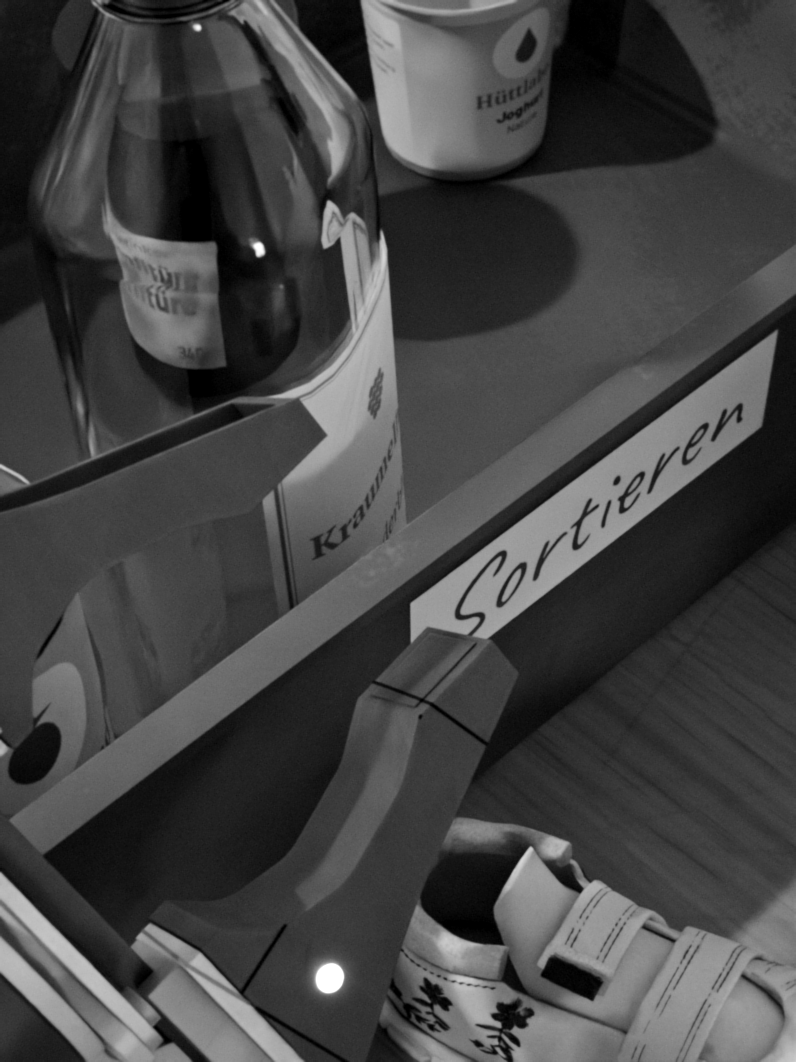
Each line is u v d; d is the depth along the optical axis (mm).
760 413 570
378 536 542
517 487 489
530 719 586
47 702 489
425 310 690
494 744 579
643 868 574
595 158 732
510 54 685
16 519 377
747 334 518
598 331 683
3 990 371
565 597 555
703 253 703
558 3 760
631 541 563
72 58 600
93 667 516
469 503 486
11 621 379
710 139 736
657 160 731
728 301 523
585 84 756
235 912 423
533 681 573
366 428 512
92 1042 388
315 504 507
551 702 589
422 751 421
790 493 619
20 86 679
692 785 589
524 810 585
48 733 495
